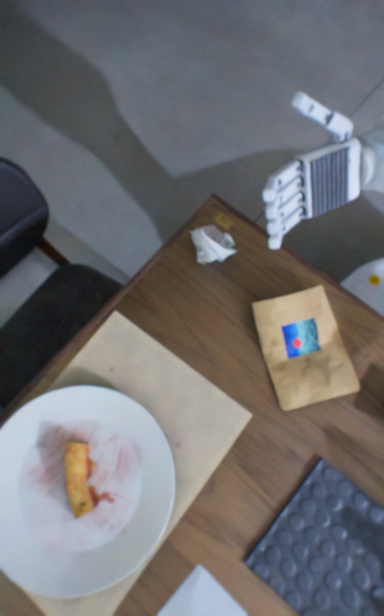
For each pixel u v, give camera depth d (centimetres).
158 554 52.3
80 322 90.6
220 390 58.2
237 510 53.8
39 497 53.5
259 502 54.1
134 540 51.4
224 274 63.4
